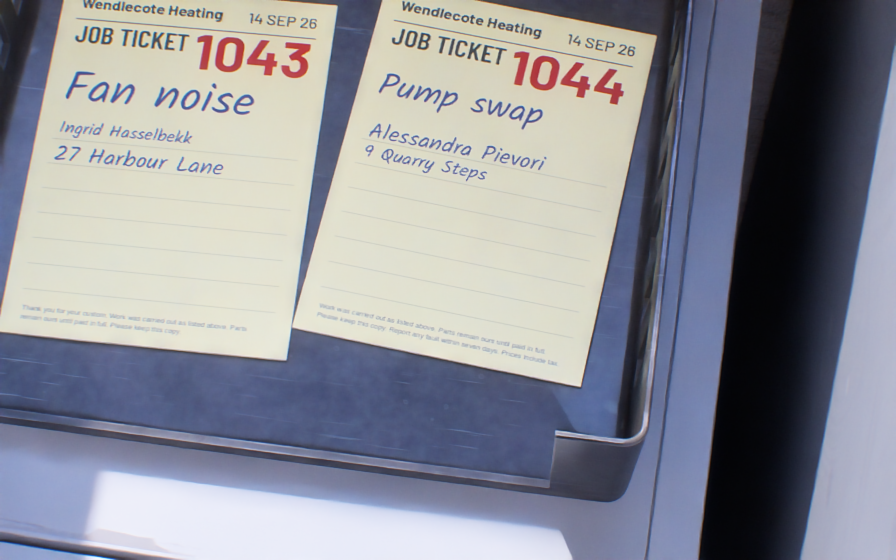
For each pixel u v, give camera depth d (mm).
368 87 925
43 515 856
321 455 854
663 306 893
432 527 855
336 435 866
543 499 860
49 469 864
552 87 925
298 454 854
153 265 892
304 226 899
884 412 671
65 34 934
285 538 853
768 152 1366
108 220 900
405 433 866
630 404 864
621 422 868
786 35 1376
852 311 795
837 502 758
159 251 895
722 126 925
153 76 926
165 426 867
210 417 868
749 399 1236
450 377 876
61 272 891
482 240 897
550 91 925
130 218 900
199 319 883
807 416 902
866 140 826
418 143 915
